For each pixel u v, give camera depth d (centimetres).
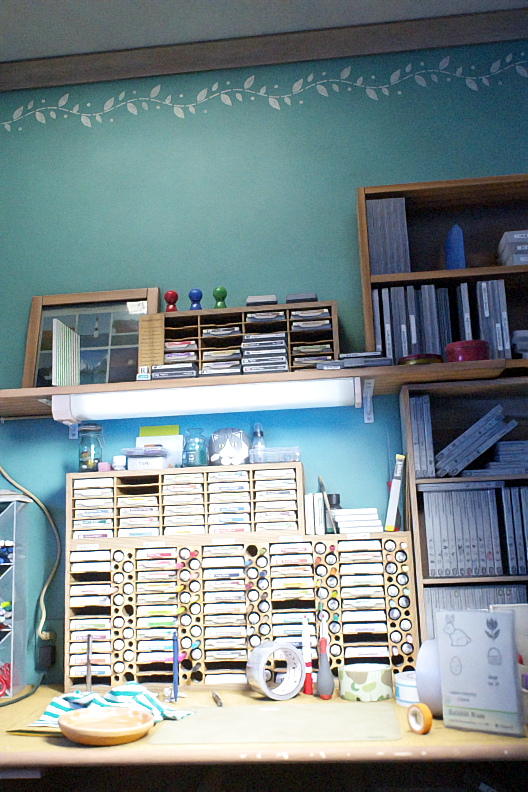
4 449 202.3
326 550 175.2
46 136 217.6
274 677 172.6
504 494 172.5
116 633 178.9
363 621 176.2
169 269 206.5
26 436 202.3
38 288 209.5
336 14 203.2
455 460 175.2
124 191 212.0
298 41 211.5
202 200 209.1
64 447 200.6
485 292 181.3
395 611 170.8
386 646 175.0
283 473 179.5
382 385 181.6
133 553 179.7
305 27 207.8
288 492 178.8
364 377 172.0
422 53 210.0
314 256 202.8
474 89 206.5
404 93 208.5
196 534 179.0
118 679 177.4
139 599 178.3
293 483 179.3
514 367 177.4
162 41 211.2
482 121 204.7
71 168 215.0
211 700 161.2
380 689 154.4
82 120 217.3
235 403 173.9
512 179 185.4
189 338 189.7
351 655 169.8
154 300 202.4
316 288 201.2
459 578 170.2
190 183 210.4
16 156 217.5
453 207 198.5
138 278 207.0
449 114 206.0
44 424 202.4
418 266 198.7
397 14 204.1
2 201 215.4
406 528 176.0
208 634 175.1
